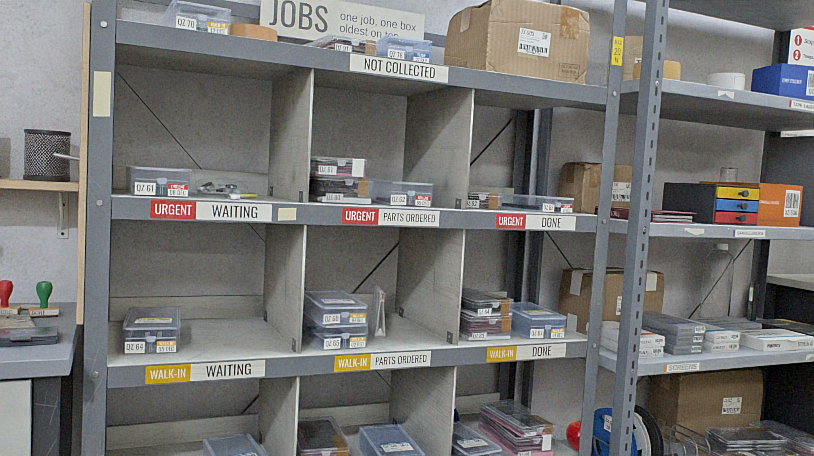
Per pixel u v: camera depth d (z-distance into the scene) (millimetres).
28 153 1356
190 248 1501
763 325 1965
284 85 1387
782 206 1731
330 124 1605
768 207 1717
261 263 1569
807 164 1884
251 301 1526
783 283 2169
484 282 1820
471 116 1338
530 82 1373
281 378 1350
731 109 1691
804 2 1822
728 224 1632
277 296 1400
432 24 1688
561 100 1546
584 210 1747
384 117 1659
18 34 1330
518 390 1898
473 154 1770
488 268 1821
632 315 1488
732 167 2158
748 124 2001
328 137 1606
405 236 1622
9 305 1321
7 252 1357
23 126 1348
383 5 1632
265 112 1540
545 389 1936
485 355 1389
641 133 1469
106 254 1079
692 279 2131
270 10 1488
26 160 1307
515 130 1816
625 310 1502
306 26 1523
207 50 1114
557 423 1965
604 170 1470
